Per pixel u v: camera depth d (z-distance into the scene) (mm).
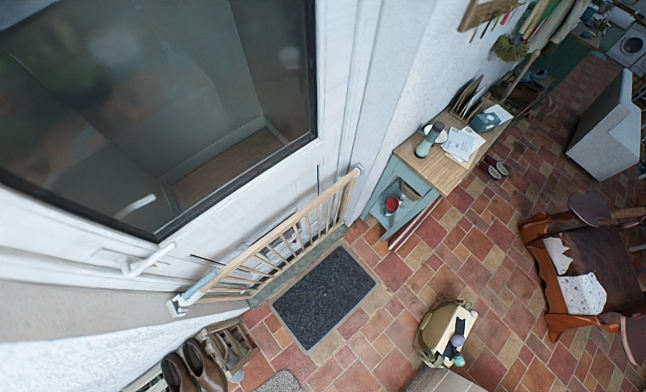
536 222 1330
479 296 1295
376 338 1202
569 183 1719
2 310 214
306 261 1427
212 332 895
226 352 923
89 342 337
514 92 1382
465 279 1352
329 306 1289
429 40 397
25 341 220
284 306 1289
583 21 1751
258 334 1215
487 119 819
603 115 1441
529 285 1308
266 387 1071
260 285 1262
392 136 701
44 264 281
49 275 300
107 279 416
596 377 977
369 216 1586
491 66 1022
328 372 1117
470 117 870
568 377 1006
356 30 417
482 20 455
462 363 866
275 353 1166
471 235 1501
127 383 730
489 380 1053
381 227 1544
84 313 345
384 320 1250
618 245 1037
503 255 1420
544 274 1245
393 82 499
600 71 2905
